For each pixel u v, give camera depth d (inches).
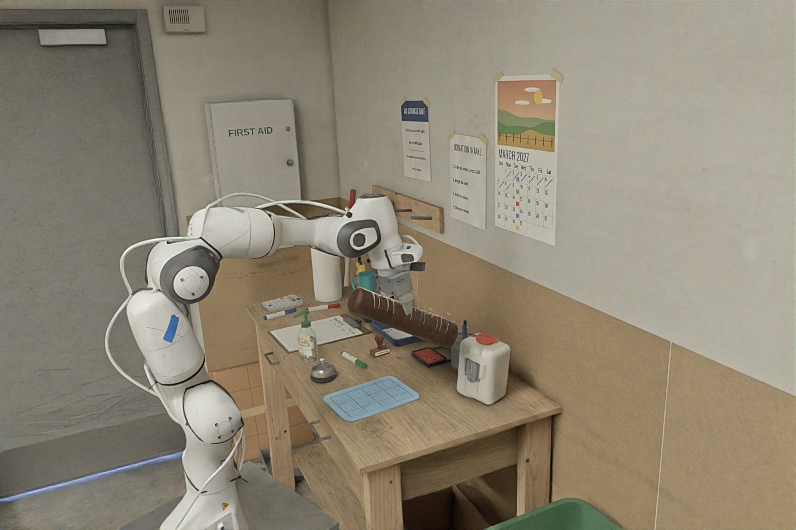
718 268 47.82
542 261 67.70
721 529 51.42
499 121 70.65
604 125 56.26
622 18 52.47
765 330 45.07
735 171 45.25
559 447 70.18
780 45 40.91
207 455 54.37
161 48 104.52
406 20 87.29
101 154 107.18
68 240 108.20
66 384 113.67
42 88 101.32
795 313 42.84
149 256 52.27
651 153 51.93
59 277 108.99
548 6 60.49
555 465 71.43
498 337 78.29
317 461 108.07
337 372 78.57
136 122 108.27
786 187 42.03
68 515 109.38
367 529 64.08
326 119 119.18
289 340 88.43
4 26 96.17
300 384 75.99
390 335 87.97
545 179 64.84
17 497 114.84
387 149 99.95
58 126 103.53
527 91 65.26
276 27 111.40
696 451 52.51
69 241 108.30
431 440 63.13
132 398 119.28
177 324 51.06
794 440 44.34
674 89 48.89
